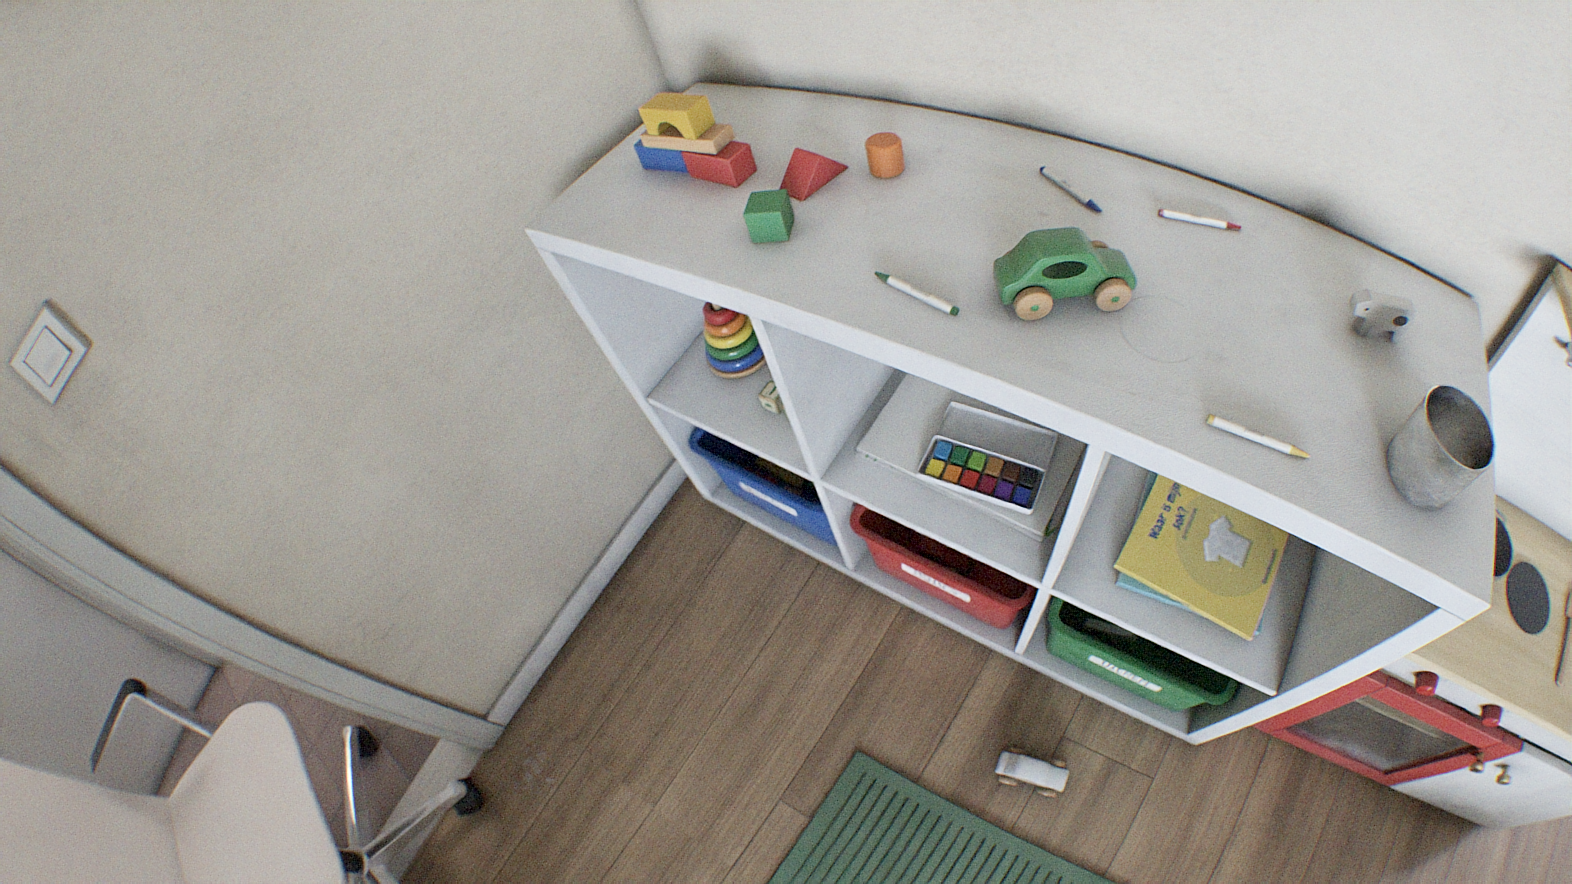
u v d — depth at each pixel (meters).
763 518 1.323
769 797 1.061
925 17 0.638
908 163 0.679
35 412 0.334
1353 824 0.765
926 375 0.554
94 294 0.372
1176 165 0.610
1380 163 0.433
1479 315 0.424
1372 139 0.422
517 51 0.713
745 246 0.651
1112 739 0.989
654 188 0.753
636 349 1.013
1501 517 0.488
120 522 0.464
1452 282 0.453
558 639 1.274
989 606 1.018
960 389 0.541
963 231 0.602
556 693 1.239
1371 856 0.717
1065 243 0.485
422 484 0.877
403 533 0.873
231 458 0.592
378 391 0.759
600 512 1.266
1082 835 0.914
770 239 0.642
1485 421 0.312
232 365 0.559
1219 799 0.879
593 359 1.094
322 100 0.528
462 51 0.648
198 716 0.819
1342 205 0.501
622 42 0.845
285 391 0.635
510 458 1.015
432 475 0.888
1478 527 0.334
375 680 0.888
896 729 1.085
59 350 0.343
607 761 1.145
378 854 0.971
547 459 1.089
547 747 1.178
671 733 1.156
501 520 1.045
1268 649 0.663
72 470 0.392
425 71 0.621
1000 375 0.505
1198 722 0.898
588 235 0.729
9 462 0.309
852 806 1.020
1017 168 0.642
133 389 0.449
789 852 0.995
